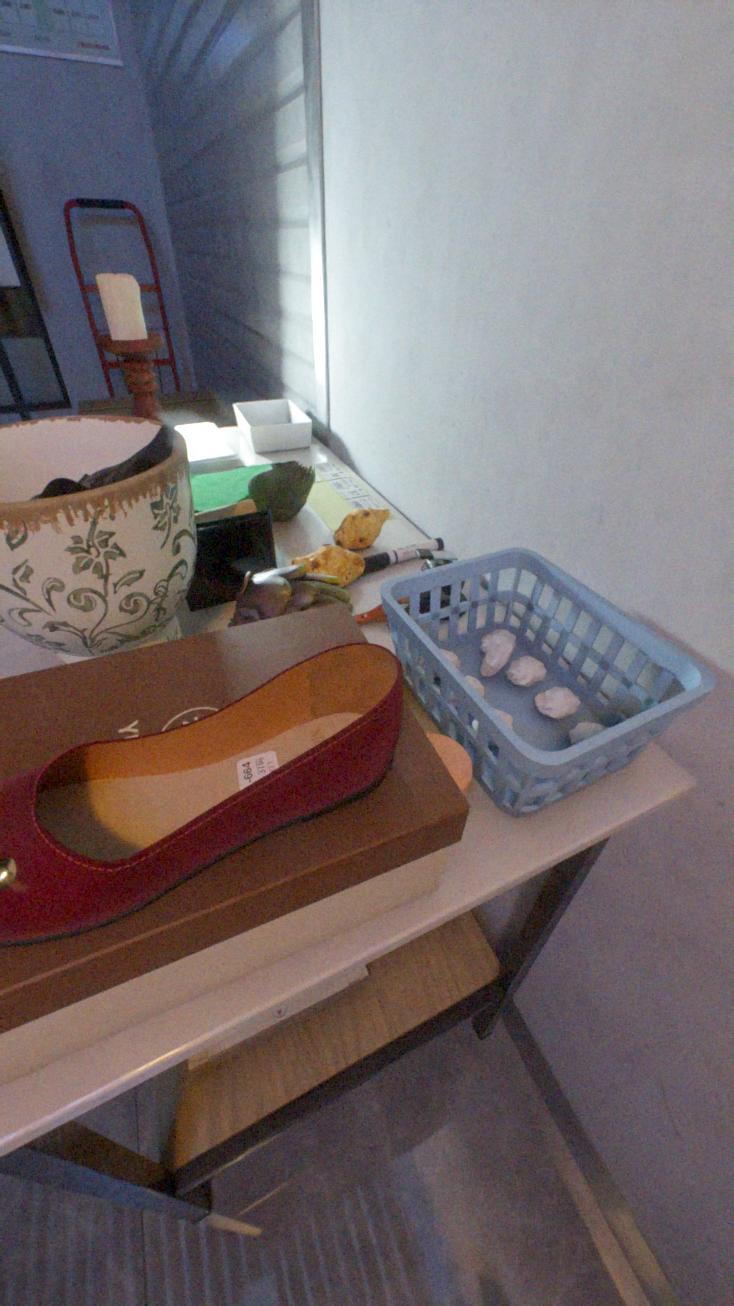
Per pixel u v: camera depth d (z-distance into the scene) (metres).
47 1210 0.699
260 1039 0.655
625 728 0.302
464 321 0.535
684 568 0.369
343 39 0.625
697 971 0.447
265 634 0.360
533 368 0.460
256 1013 0.264
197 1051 0.259
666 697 0.410
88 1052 0.249
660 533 0.380
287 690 0.259
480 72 0.437
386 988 0.706
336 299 0.824
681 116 0.303
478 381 0.537
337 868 0.234
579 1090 0.690
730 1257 0.492
